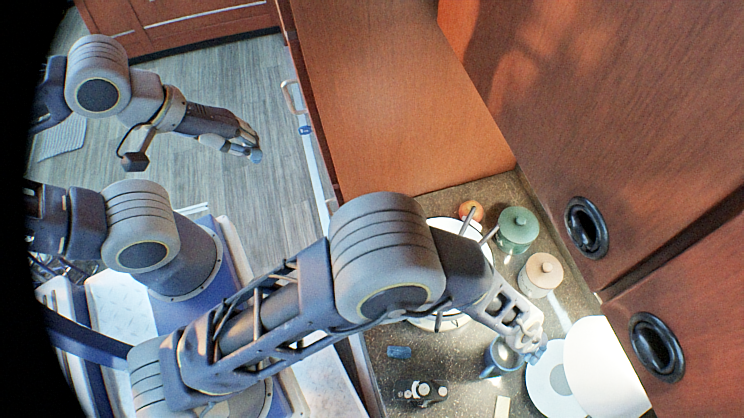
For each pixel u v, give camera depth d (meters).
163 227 0.522
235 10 2.496
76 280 1.587
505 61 0.426
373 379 1.631
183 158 2.135
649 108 0.252
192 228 0.648
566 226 0.389
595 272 0.367
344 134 0.779
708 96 0.207
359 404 1.417
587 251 0.368
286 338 0.332
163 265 0.567
